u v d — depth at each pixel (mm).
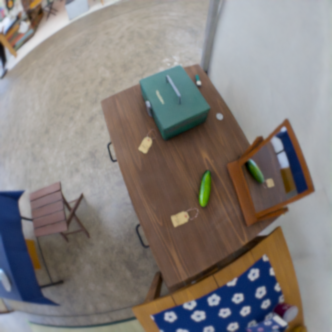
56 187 940
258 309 464
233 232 513
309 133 478
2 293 370
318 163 439
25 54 2067
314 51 313
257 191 465
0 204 626
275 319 363
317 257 502
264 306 466
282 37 387
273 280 502
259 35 465
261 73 561
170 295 500
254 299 482
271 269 518
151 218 525
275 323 363
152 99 566
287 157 348
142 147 592
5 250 513
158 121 561
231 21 546
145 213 529
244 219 517
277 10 332
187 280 980
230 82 765
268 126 656
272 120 620
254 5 397
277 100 551
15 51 2177
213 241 505
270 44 448
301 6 244
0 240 517
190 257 490
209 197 547
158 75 600
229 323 452
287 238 741
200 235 511
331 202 405
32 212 876
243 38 543
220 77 817
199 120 596
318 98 380
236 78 711
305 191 305
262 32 445
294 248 685
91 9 2367
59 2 2964
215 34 673
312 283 529
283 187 370
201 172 572
